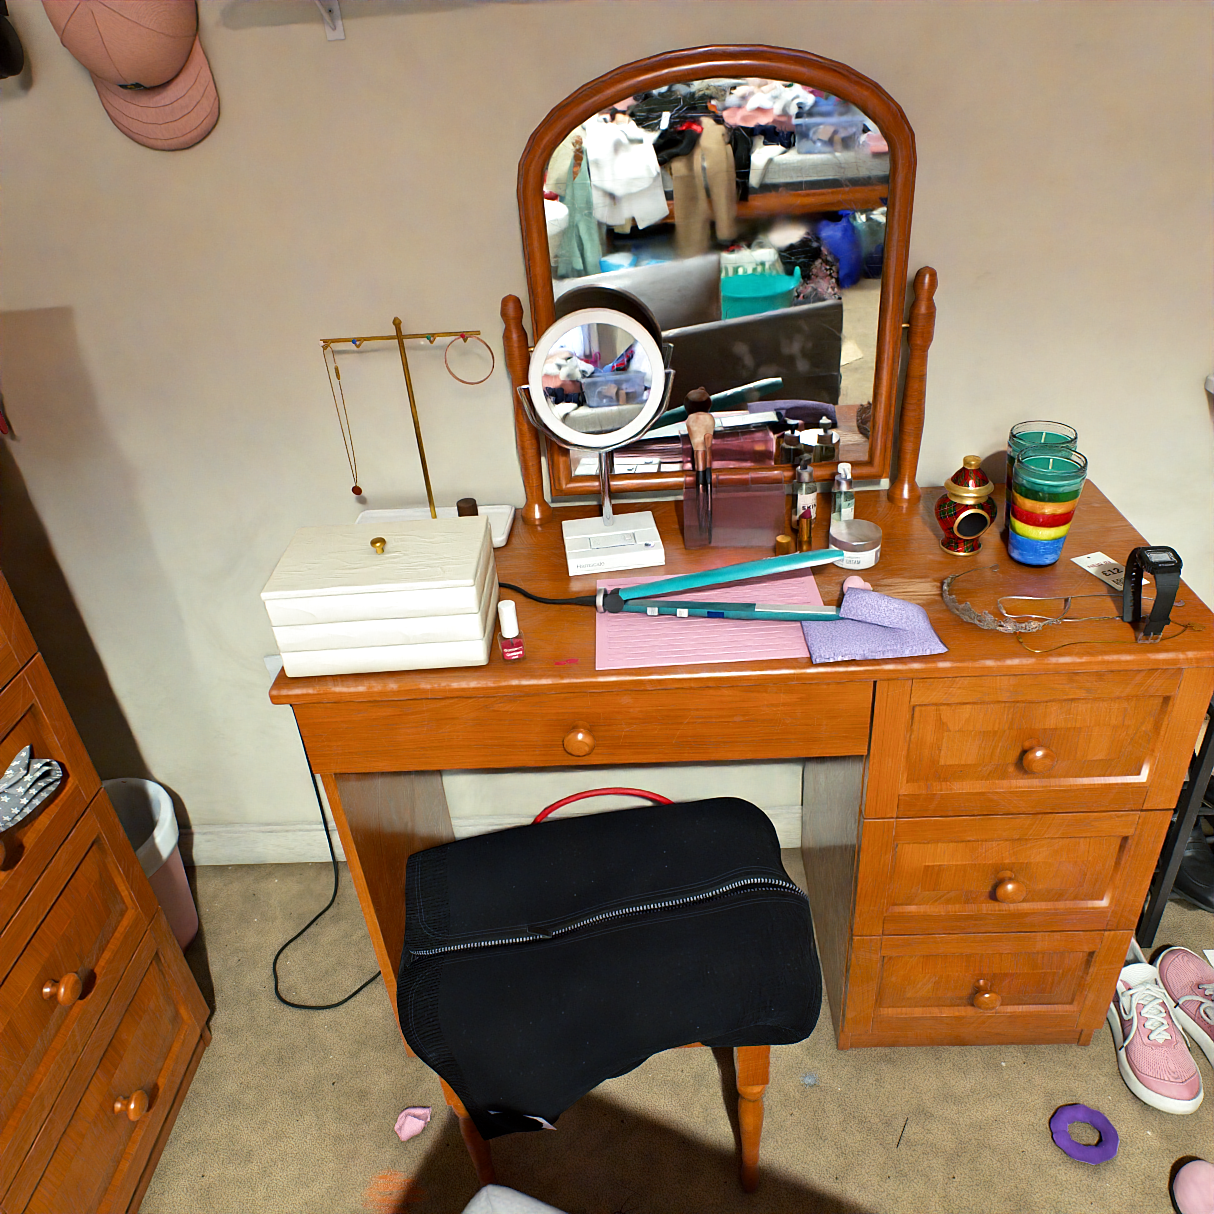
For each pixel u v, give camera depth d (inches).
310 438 57.12
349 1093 59.12
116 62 43.38
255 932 70.19
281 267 51.86
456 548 44.30
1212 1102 54.83
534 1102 39.95
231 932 70.35
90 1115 48.92
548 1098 39.85
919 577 48.16
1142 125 47.02
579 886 47.30
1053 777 46.27
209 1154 56.54
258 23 45.81
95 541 61.34
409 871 49.42
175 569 62.29
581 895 46.93
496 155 48.59
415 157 48.75
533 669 43.92
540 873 47.95
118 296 52.95
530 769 70.62
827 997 62.28
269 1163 55.83
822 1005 61.82
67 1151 47.10
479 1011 42.80
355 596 42.18
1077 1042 58.22
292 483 58.74
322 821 74.08
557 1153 55.10
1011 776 46.30
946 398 54.67
